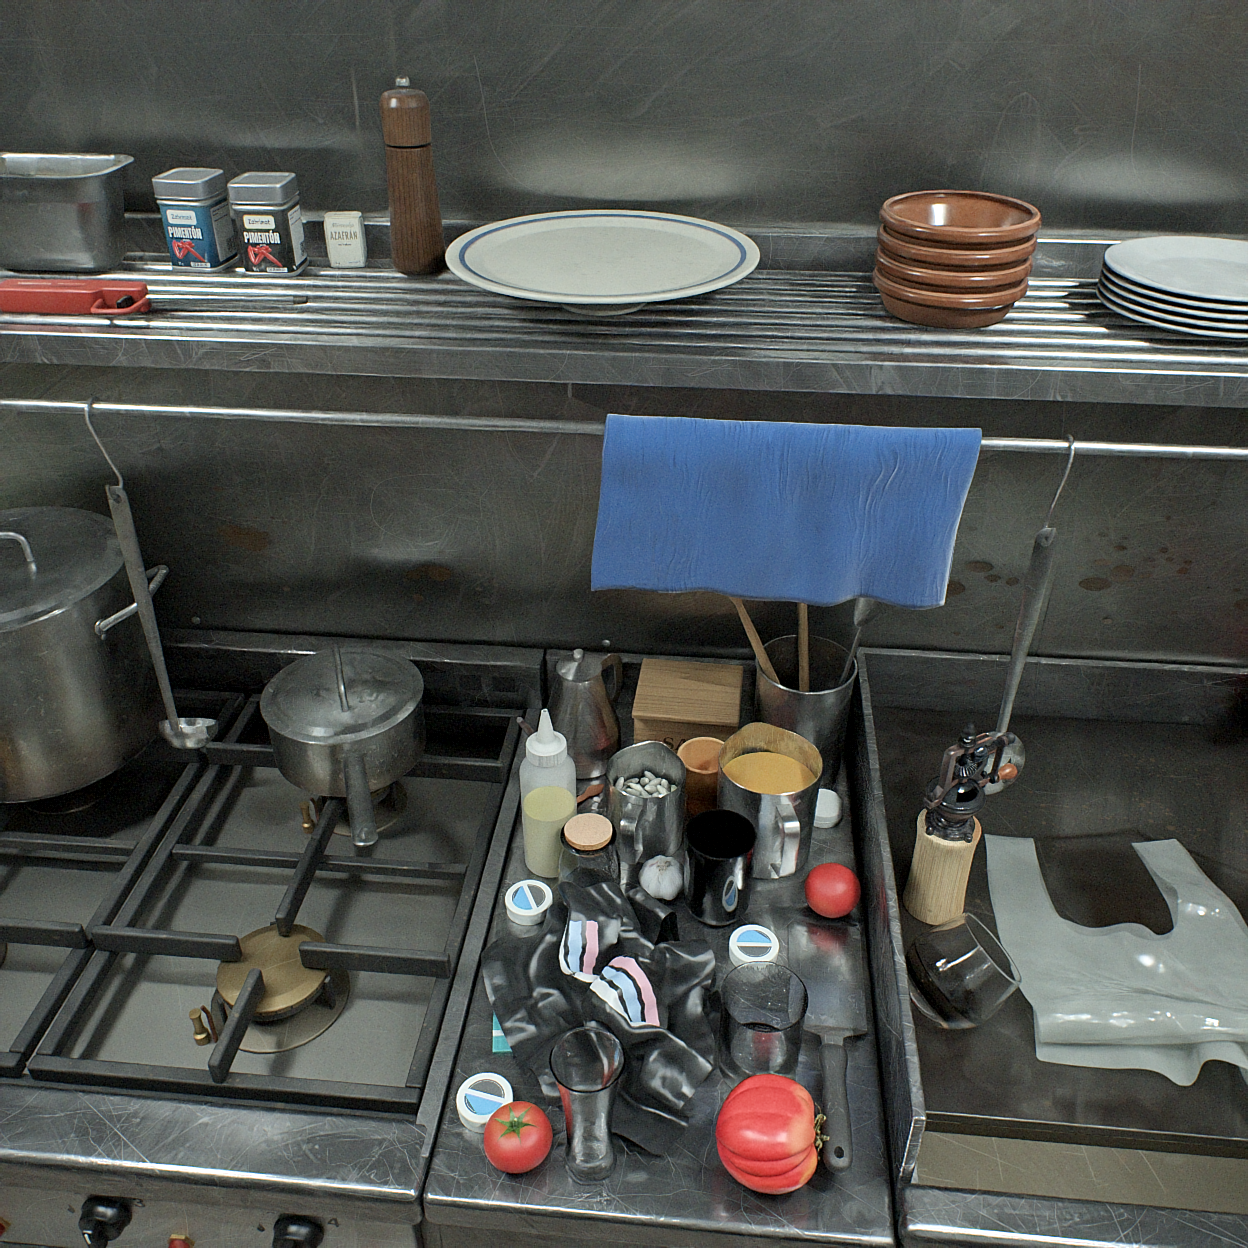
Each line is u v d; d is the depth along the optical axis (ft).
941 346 3.267
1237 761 4.654
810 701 4.333
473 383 4.375
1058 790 4.510
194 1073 3.500
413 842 4.575
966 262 3.219
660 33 3.654
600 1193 3.202
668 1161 3.280
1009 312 3.522
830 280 3.843
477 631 5.015
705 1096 3.452
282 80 3.842
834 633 4.838
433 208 3.748
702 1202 3.180
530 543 4.741
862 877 4.254
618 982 3.410
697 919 4.028
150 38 3.810
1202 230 3.815
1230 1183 3.266
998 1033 3.578
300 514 4.774
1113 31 3.527
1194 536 4.429
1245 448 3.231
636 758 4.332
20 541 4.187
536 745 3.933
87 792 4.796
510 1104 3.282
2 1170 3.317
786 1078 3.271
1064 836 4.295
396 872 4.228
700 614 4.852
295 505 4.752
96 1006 3.923
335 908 4.288
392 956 3.756
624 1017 3.358
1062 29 3.538
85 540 4.378
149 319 3.462
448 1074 3.521
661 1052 3.350
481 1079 3.434
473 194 3.987
